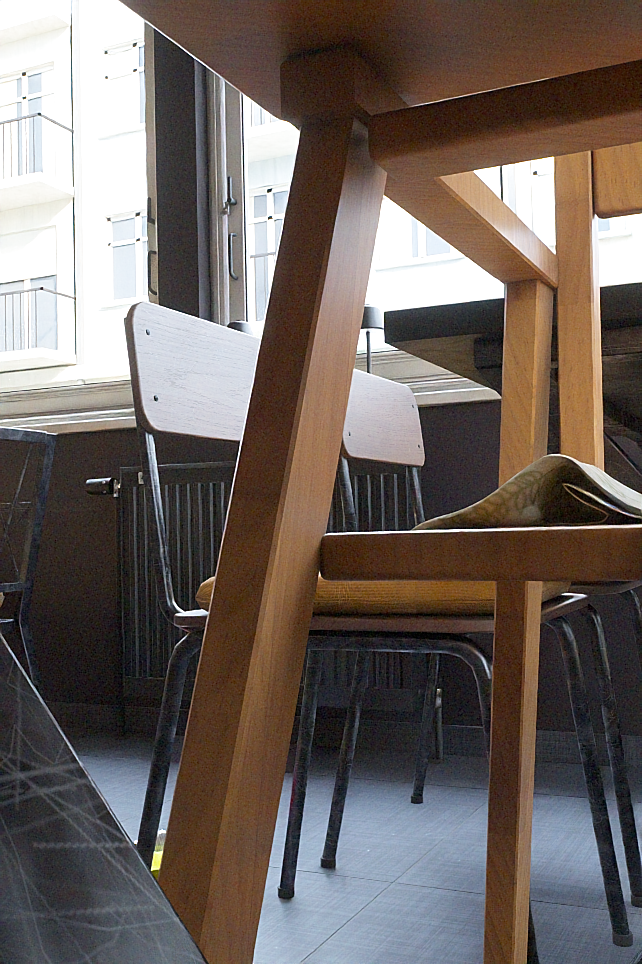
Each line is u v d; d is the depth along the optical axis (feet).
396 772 7.671
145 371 4.024
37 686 8.576
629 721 7.664
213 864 1.112
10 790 0.394
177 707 3.889
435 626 3.419
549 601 4.110
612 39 1.265
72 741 9.134
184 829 1.135
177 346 4.268
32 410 10.567
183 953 0.400
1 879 0.362
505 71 1.346
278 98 1.412
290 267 1.258
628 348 2.955
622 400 4.763
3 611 10.188
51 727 0.436
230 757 1.134
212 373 4.490
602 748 7.719
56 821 0.400
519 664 2.275
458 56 1.300
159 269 9.544
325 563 1.278
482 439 8.204
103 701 9.653
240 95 9.496
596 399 2.182
